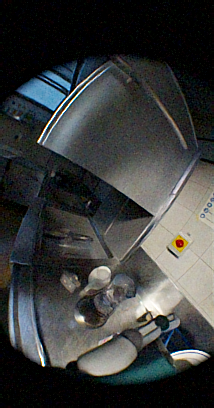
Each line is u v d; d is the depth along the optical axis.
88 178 1.927
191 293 0.404
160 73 0.136
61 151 0.207
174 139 0.353
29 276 0.263
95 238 0.924
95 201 1.314
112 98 0.171
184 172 0.542
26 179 1.257
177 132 0.291
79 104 0.152
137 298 0.482
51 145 0.185
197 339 0.233
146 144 0.313
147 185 0.437
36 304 0.204
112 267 0.620
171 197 0.594
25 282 0.235
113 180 0.339
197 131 0.563
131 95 0.180
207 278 0.374
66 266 0.424
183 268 0.486
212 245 0.408
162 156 0.381
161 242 0.633
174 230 0.592
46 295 0.252
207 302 0.324
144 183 0.421
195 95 0.344
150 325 0.058
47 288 0.276
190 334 0.272
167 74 0.140
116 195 0.964
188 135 0.375
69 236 0.722
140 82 0.133
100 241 0.816
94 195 1.386
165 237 0.623
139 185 0.413
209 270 0.381
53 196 1.266
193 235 0.499
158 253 0.626
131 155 0.314
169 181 0.507
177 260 0.526
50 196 0.917
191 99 0.402
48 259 0.386
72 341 0.167
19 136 1.085
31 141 1.326
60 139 0.188
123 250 0.730
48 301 0.239
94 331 0.230
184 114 0.286
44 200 0.781
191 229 0.516
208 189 0.480
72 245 0.799
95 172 0.291
